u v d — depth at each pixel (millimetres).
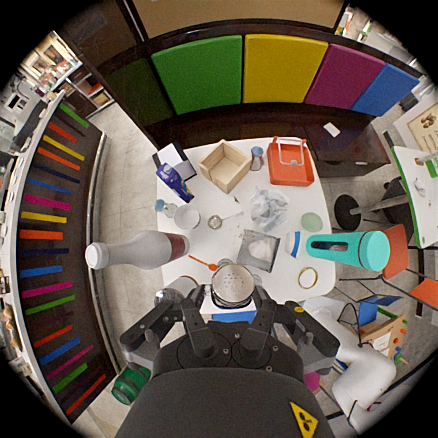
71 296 771
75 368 507
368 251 143
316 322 64
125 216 1256
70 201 923
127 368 876
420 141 581
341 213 1005
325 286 329
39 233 597
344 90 464
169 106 617
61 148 764
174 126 701
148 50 306
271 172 361
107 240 1250
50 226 703
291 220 368
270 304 97
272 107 732
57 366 388
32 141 463
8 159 680
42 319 456
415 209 299
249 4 177
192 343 54
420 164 299
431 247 446
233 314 618
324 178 1092
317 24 202
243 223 382
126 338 51
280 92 576
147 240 202
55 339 484
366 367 122
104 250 121
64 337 561
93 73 149
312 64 369
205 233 389
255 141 412
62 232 815
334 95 521
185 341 59
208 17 227
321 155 695
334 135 700
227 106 724
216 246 381
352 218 979
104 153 1379
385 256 136
